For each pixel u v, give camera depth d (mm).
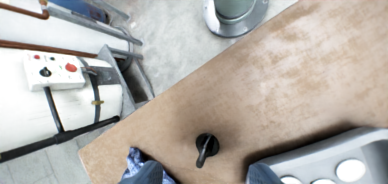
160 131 172
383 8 69
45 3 549
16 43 500
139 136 192
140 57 1219
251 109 120
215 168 144
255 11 772
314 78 96
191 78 143
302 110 102
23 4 550
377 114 78
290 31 99
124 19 1325
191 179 160
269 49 107
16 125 370
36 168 638
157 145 178
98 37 978
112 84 759
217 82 131
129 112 832
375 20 73
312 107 98
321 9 88
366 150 80
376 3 71
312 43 93
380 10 70
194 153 153
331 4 84
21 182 548
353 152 86
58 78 466
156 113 171
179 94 152
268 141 116
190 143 154
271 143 115
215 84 132
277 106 110
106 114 748
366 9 74
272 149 115
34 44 571
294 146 107
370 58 77
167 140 169
